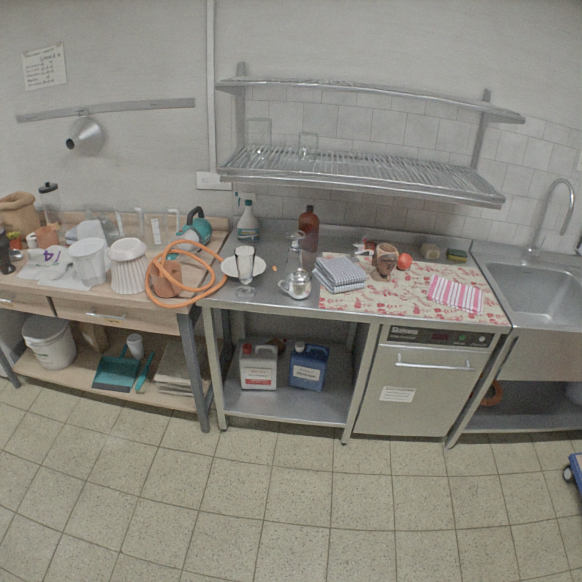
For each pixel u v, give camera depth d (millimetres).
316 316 1322
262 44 1350
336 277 1350
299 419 1724
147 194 1802
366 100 1436
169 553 1292
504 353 1356
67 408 1878
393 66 1342
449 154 1515
